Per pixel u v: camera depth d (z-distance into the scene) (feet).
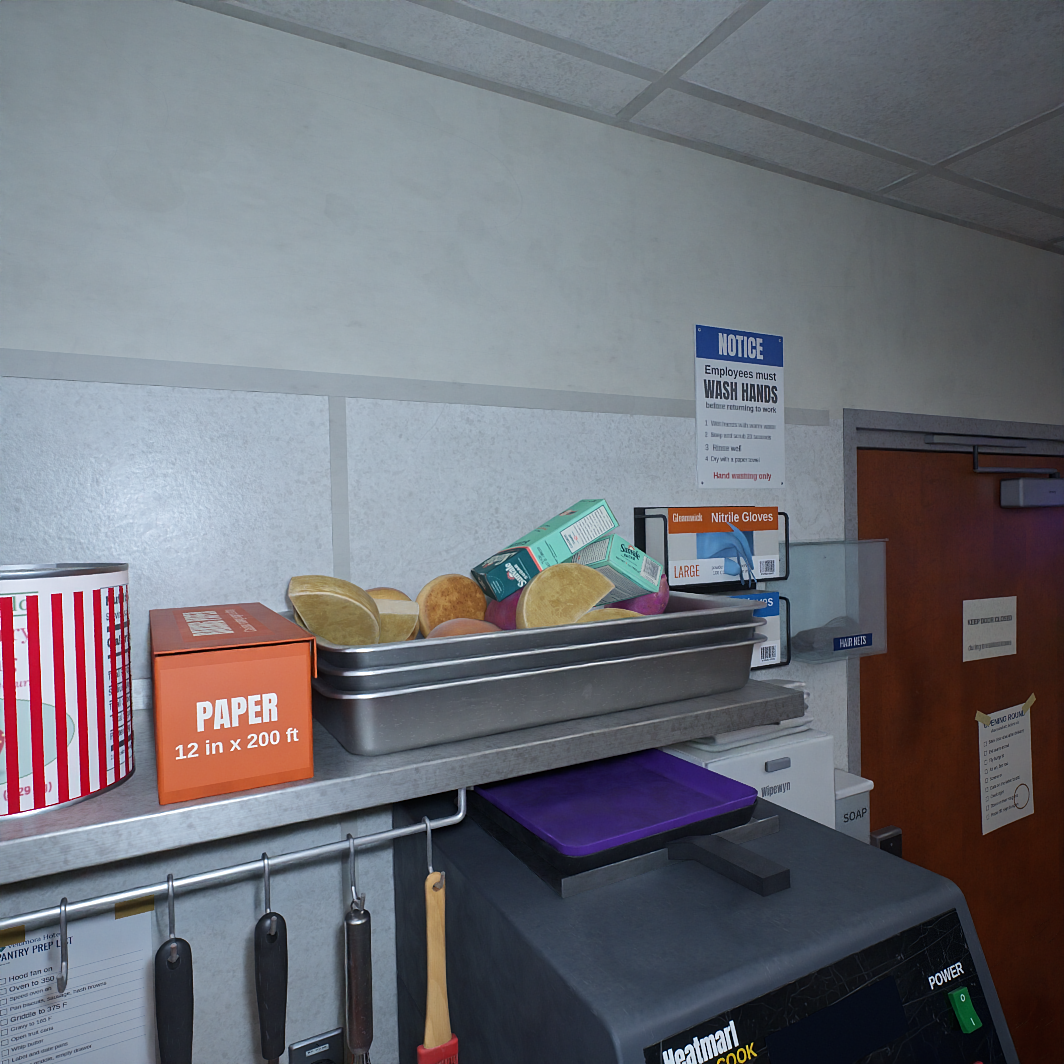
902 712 5.105
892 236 4.835
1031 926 5.904
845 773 4.428
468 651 2.212
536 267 3.560
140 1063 2.761
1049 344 5.755
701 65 3.305
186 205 2.824
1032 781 5.897
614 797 2.873
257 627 2.148
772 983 1.847
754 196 4.243
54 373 2.616
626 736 2.387
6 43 2.550
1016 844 5.793
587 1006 1.730
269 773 1.894
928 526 5.230
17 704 1.718
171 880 1.780
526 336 3.536
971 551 5.479
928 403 5.030
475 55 3.198
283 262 2.997
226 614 2.489
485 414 3.435
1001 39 3.171
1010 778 5.742
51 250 2.617
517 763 2.197
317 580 2.397
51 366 2.611
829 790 3.986
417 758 2.093
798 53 3.235
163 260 2.788
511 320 3.497
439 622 3.008
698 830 2.525
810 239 4.466
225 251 2.892
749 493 4.240
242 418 2.926
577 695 2.414
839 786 4.219
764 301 4.286
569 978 1.824
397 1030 3.251
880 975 1.996
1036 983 5.945
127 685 1.988
